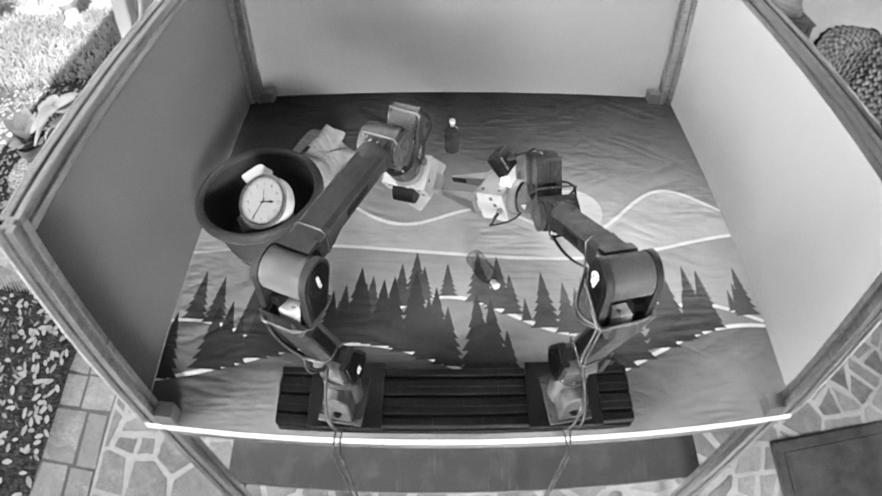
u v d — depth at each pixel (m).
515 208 1.056
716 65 1.410
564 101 1.756
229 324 1.204
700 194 1.477
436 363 1.146
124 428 1.760
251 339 1.179
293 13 1.574
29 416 1.749
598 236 0.780
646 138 1.637
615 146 1.609
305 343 0.782
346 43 1.655
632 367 1.131
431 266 1.315
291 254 0.706
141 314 1.064
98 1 4.158
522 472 1.475
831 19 2.614
